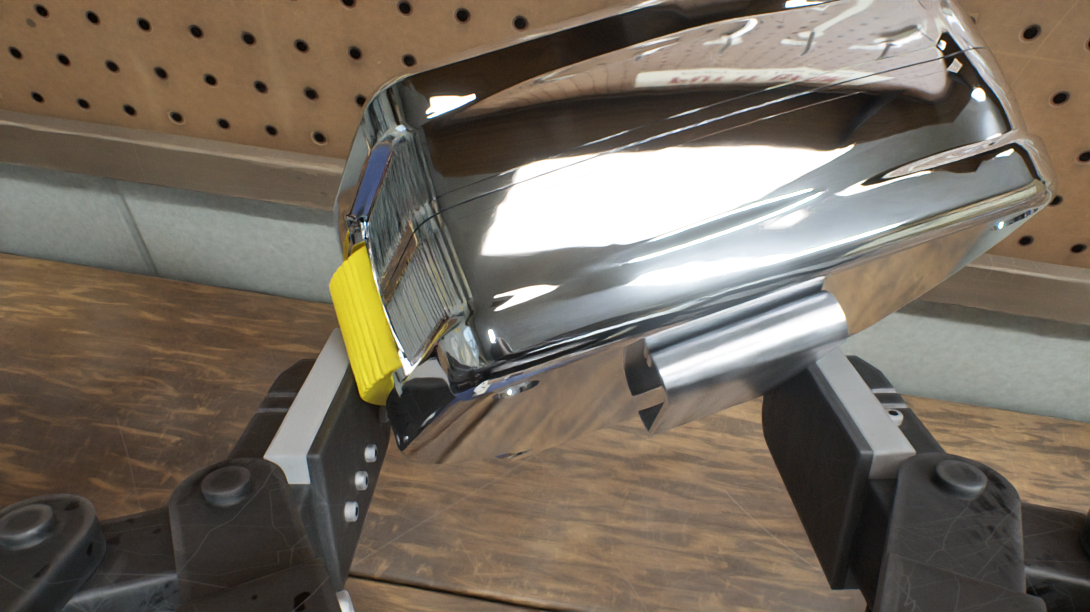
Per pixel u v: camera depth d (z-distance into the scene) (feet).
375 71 1.164
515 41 0.276
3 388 1.452
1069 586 0.254
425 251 0.261
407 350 0.303
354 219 0.325
